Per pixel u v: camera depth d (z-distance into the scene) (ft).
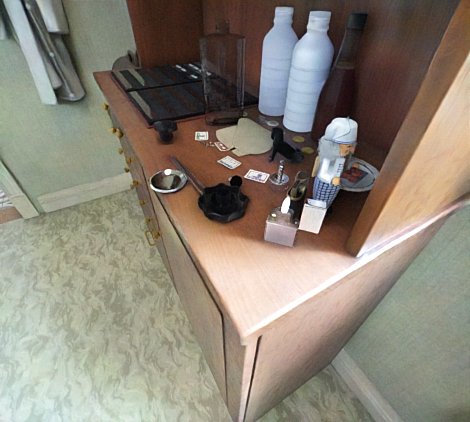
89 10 3.805
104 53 4.196
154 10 2.766
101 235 4.765
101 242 4.639
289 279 0.911
